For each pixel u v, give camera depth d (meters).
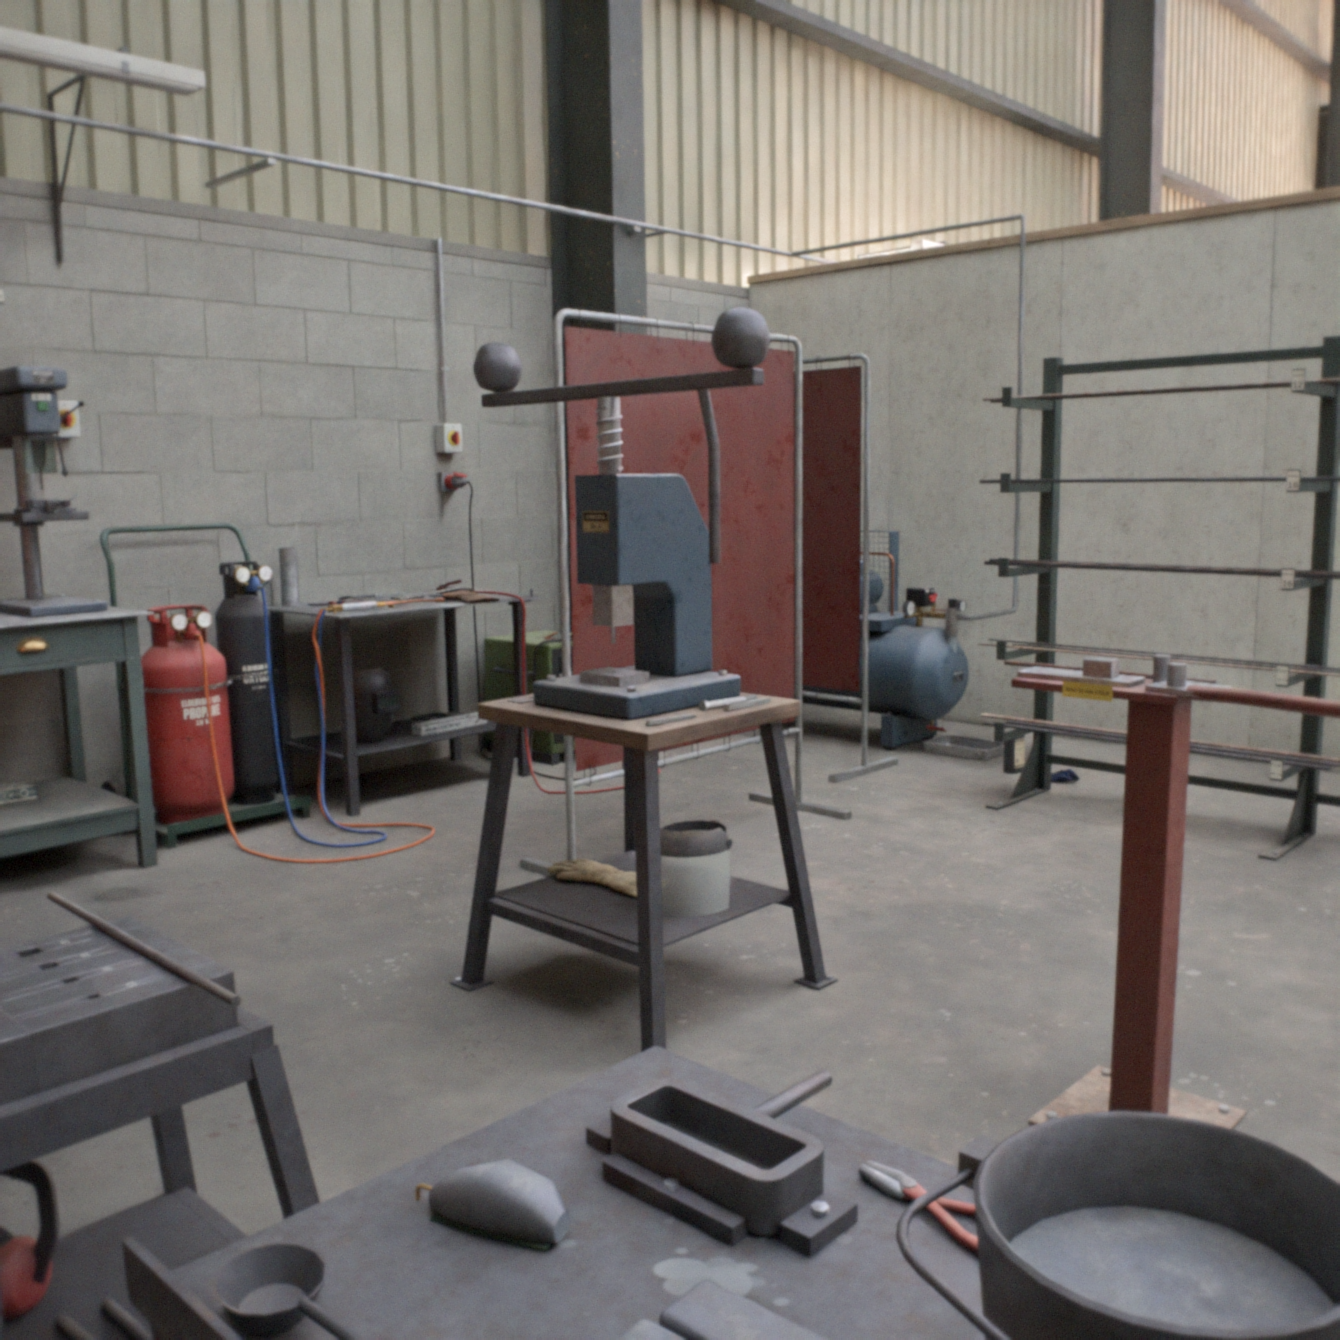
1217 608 5.639
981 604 6.468
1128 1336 0.530
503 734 3.120
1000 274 6.169
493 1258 0.907
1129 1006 2.429
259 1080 1.510
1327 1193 0.622
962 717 6.627
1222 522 5.577
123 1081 1.392
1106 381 5.866
